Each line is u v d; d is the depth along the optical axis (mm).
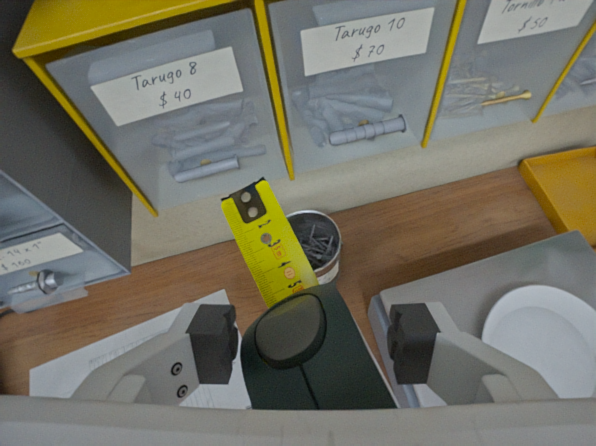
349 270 459
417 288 339
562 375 281
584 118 462
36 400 52
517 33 183
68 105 153
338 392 81
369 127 212
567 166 512
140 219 408
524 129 449
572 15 180
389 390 85
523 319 310
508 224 473
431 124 235
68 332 444
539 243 351
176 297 459
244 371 94
